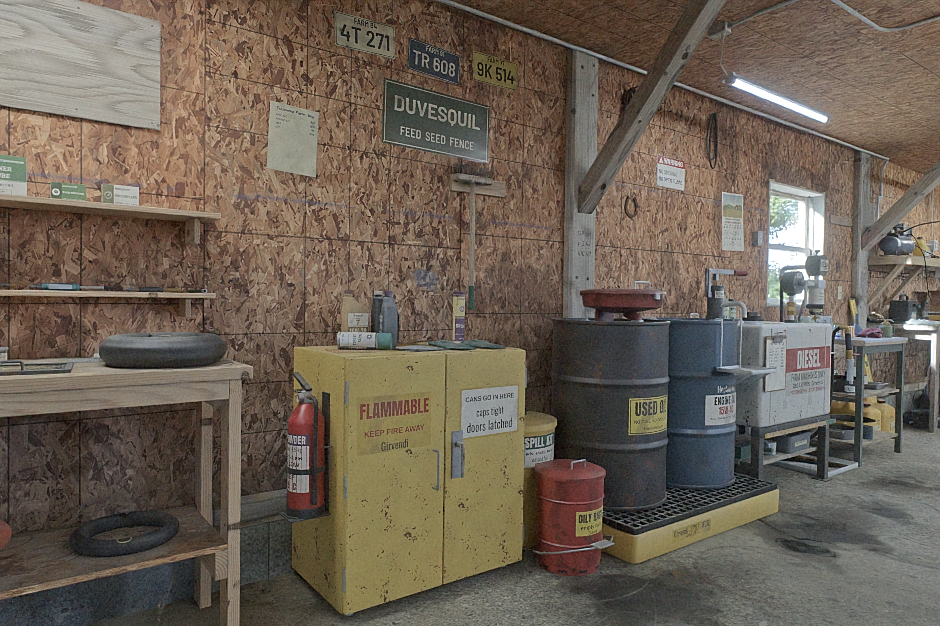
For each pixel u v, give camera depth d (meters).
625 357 2.890
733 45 3.503
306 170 2.665
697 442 3.263
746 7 3.051
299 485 2.151
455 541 2.401
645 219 4.024
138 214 2.194
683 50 3.054
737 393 3.618
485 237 3.254
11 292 1.968
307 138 2.668
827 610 2.302
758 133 4.808
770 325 3.575
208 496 2.250
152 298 2.330
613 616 2.235
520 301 3.407
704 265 4.424
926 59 3.658
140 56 2.276
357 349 2.397
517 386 2.569
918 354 6.863
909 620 2.238
